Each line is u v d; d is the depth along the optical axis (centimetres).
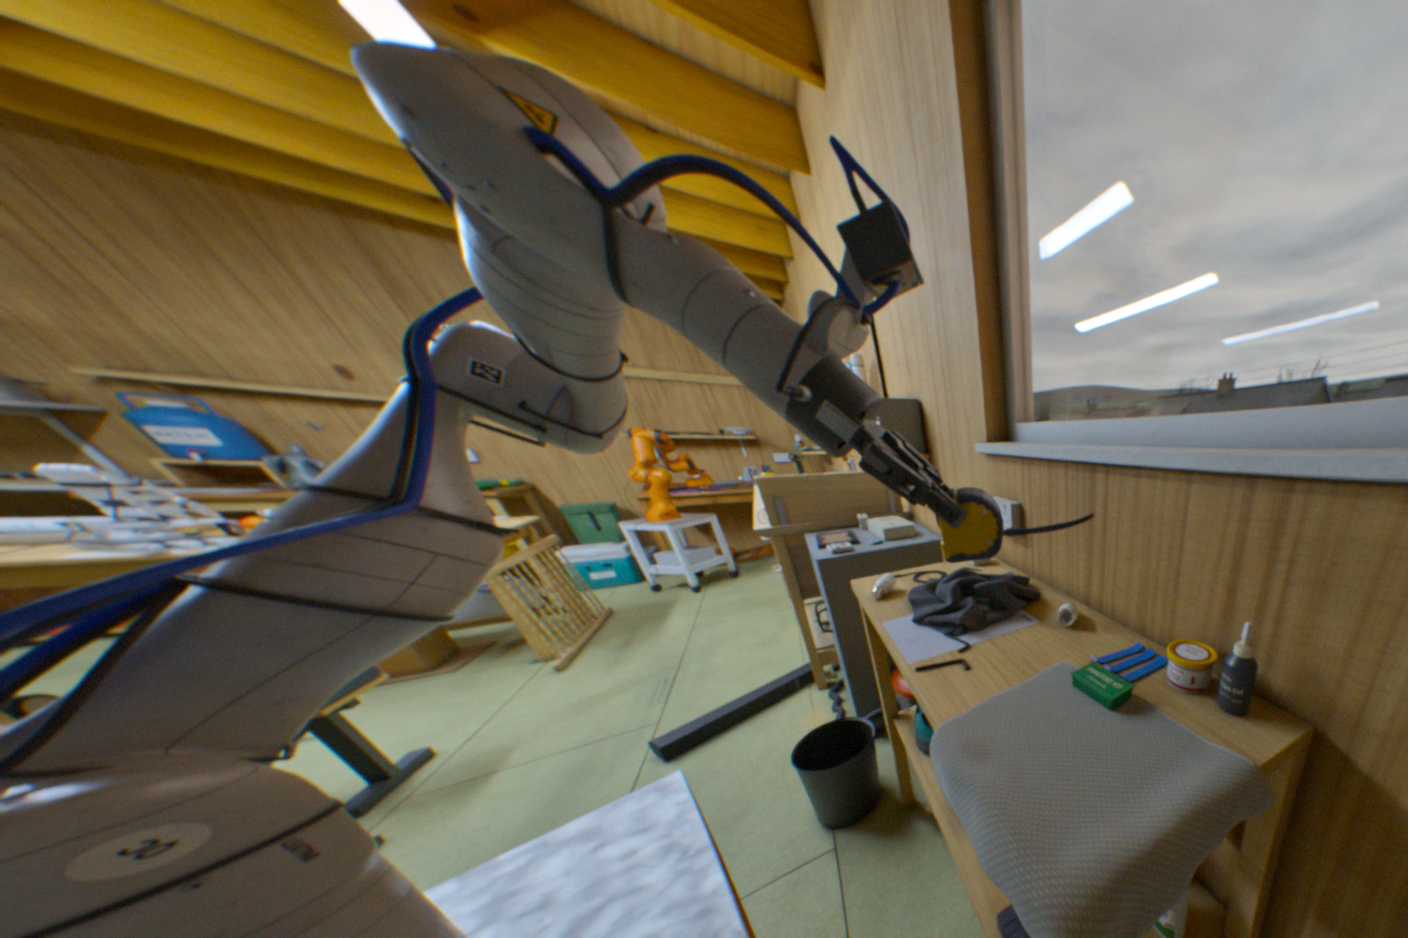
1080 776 49.2
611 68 172.8
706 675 238.3
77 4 201.6
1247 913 70.7
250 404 329.5
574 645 268.0
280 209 316.6
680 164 26.3
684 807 68.8
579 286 35.7
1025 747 53.7
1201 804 44.7
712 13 142.5
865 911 120.8
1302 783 60.7
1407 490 43.4
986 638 81.8
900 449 38.1
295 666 41.4
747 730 193.6
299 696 42.7
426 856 150.7
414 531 42.4
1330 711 54.8
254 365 326.3
